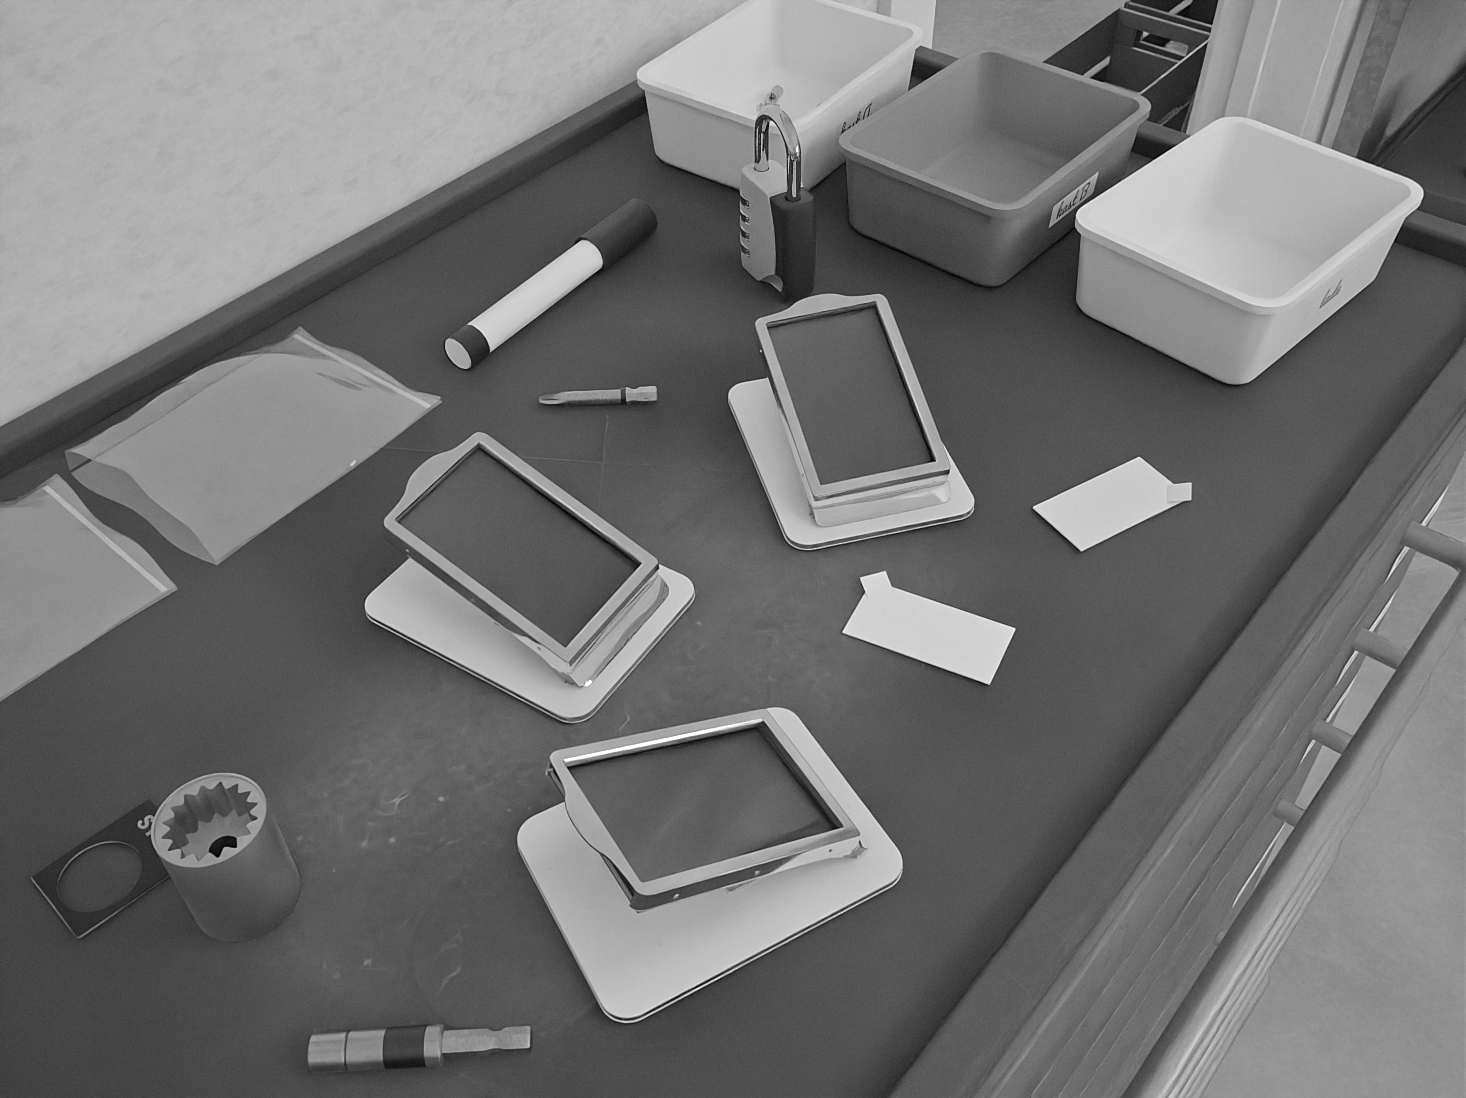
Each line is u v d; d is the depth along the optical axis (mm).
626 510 541
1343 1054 1296
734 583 513
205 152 602
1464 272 645
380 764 457
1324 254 650
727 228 682
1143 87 2466
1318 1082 1278
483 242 677
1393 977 1349
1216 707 455
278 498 549
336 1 619
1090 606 502
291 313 638
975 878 423
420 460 564
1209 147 650
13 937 415
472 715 471
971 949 407
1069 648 488
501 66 712
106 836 437
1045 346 611
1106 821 424
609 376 601
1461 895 1411
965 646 487
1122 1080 831
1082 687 475
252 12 589
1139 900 492
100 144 564
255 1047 390
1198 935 781
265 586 516
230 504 547
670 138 708
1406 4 1752
